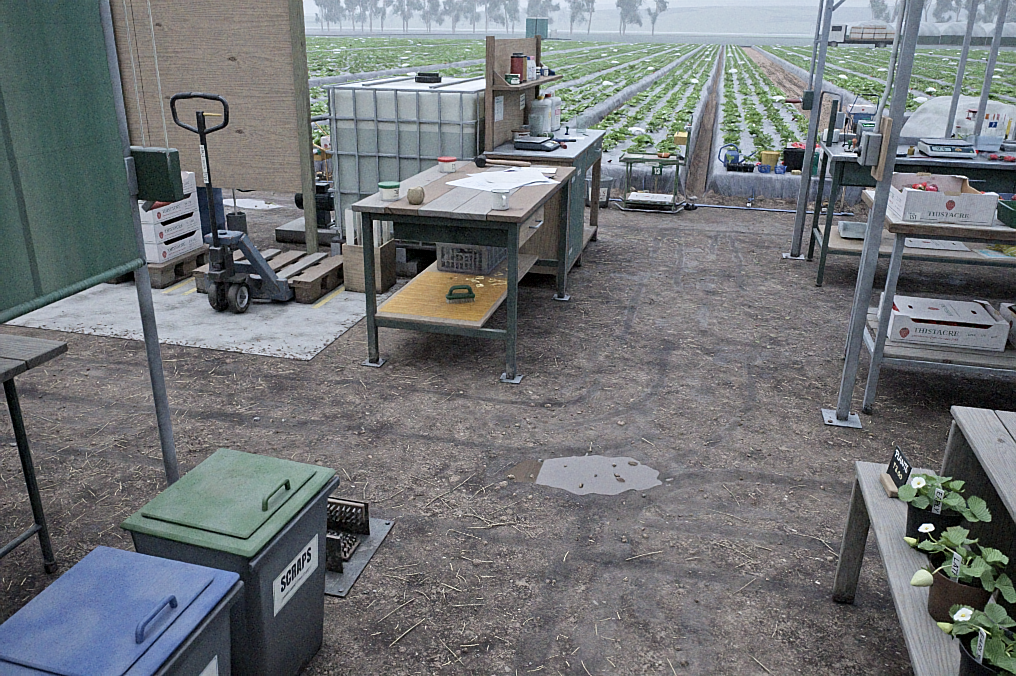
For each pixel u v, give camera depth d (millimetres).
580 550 2580
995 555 1579
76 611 1499
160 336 4276
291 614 1947
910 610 1671
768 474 3038
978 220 3160
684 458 3144
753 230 6758
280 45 5013
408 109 4963
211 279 4482
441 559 2526
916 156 4951
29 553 2522
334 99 5041
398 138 5026
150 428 3316
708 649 2172
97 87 1959
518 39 5393
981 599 1574
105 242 2038
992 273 5646
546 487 2933
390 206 3638
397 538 2628
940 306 3660
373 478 2973
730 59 38006
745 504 2841
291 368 3913
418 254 5522
